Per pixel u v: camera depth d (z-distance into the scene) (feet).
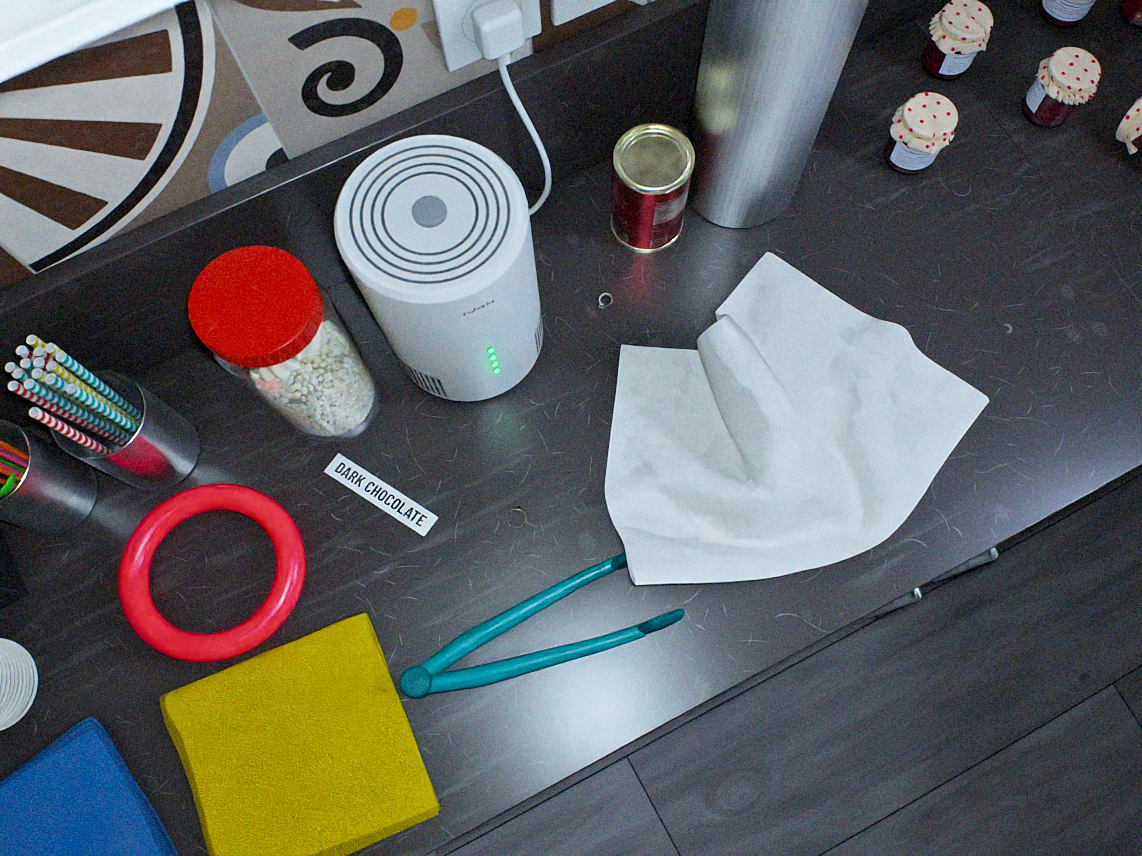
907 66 3.293
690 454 2.867
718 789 5.455
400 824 2.577
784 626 2.745
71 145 2.121
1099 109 3.240
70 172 2.191
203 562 2.813
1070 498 2.847
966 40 3.055
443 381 2.758
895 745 5.516
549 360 2.990
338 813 2.586
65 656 2.737
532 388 2.963
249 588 2.790
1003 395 2.943
